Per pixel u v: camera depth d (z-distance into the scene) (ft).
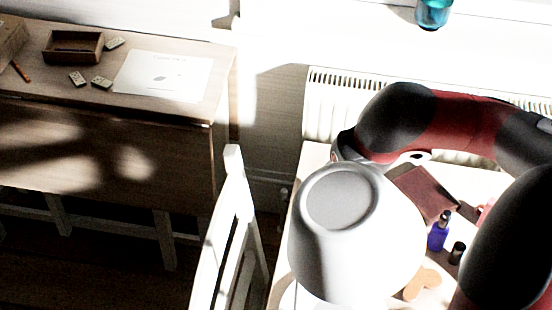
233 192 3.735
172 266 6.383
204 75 4.859
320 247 2.558
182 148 4.749
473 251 1.682
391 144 2.825
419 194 4.048
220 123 5.598
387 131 2.778
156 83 4.785
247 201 3.996
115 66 4.904
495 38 4.956
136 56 4.980
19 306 6.181
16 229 6.759
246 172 6.588
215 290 6.355
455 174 4.249
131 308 6.200
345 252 2.531
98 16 5.369
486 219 1.683
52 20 5.495
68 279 6.386
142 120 4.630
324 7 5.155
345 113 5.212
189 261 6.564
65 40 5.065
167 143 4.735
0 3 5.450
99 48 4.934
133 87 4.749
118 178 5.192
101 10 5.313
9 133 4.984
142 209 6.979
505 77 5.109
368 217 2.534
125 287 6.346
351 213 2.572
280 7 5.138
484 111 2.820
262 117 5.963
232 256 3.916
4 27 4.879
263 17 4.993
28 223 6.814
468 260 1.695
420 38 4.929
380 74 5.313
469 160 5.356
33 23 5.220
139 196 5.339
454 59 4.858
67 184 5.391
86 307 6.194
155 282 6.394
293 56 5.329
